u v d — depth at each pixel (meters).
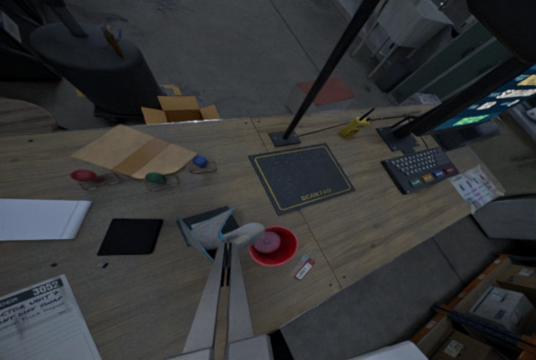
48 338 0.308
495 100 0.484
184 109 1.124
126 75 0.972
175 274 0.395
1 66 1.113
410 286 1.585
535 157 1.599
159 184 0.436
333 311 1.313
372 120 0.825
